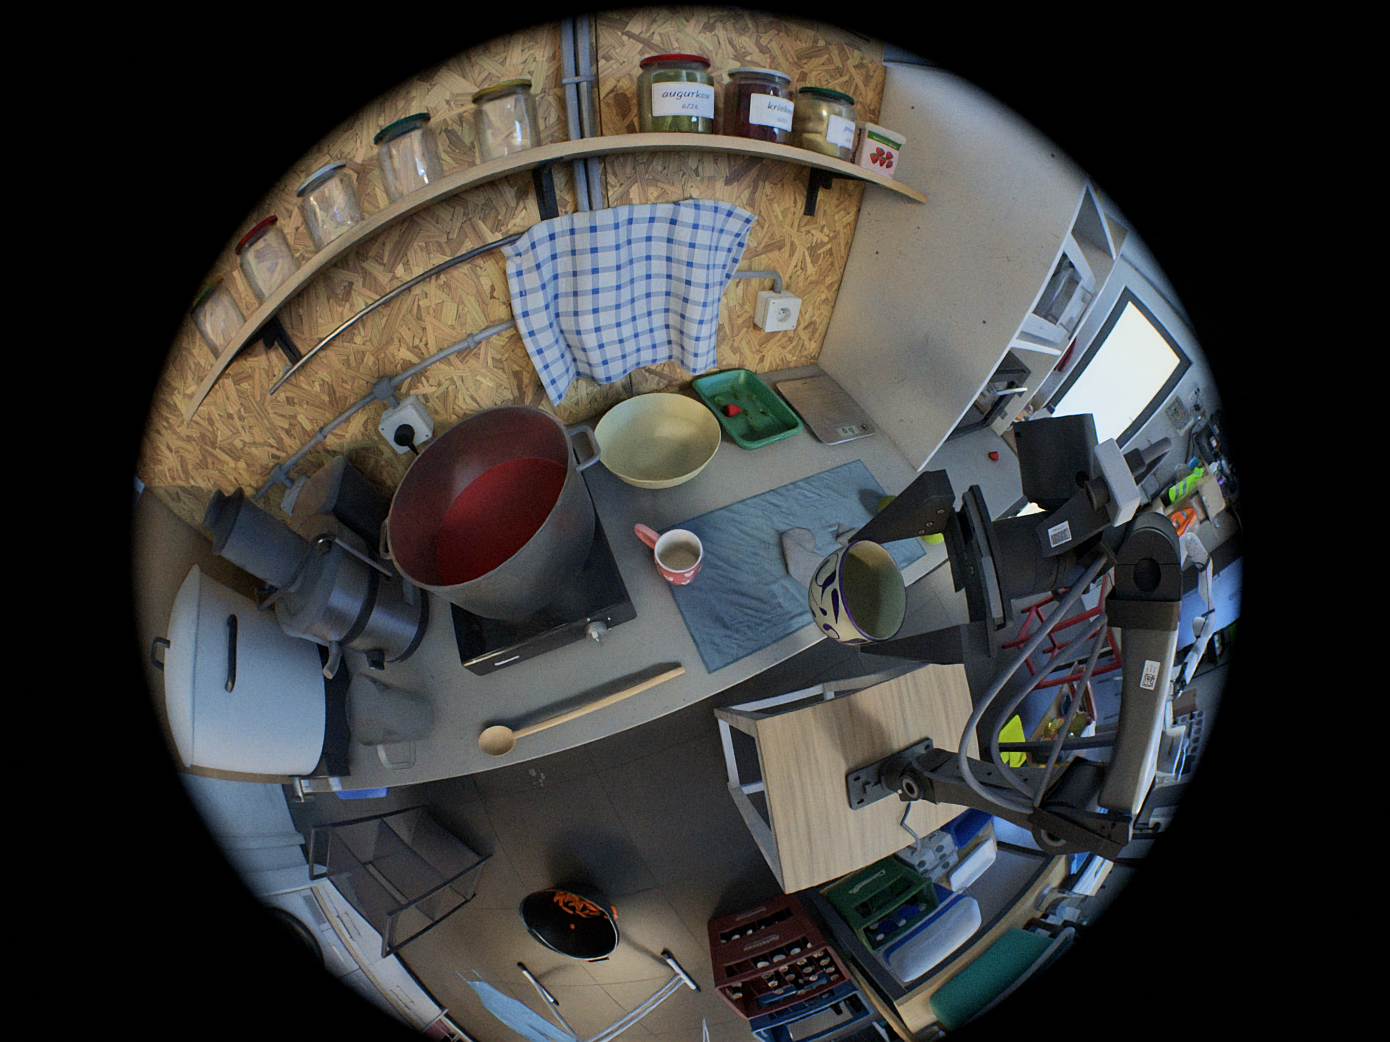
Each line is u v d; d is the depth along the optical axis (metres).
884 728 0.480
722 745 1.211
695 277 0.432
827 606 0.239
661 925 0.819
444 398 0.490
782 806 0.433
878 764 0.444
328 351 0.263
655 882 0.933
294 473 0.365
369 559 0.353
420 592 0.500
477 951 0.586
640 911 0.855
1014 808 0.133
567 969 0.627
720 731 1.125
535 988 0.505
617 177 0.274
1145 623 0.062
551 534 0.372
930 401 0.541
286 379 0.214
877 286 0.496
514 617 0.449
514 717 0.453
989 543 0.164
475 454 0.494
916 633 1.386
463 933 0.638
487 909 0.763
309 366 0.253
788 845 0.399
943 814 0.388
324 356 0.264
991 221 0.182
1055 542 0.129
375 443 0.466
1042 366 0.484
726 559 0.568
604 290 0.402
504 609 0.413
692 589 0.546
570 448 0.396
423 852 0.810
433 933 0.577
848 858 0.376
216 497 0.106
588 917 0.816
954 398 0.480
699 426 0.653
